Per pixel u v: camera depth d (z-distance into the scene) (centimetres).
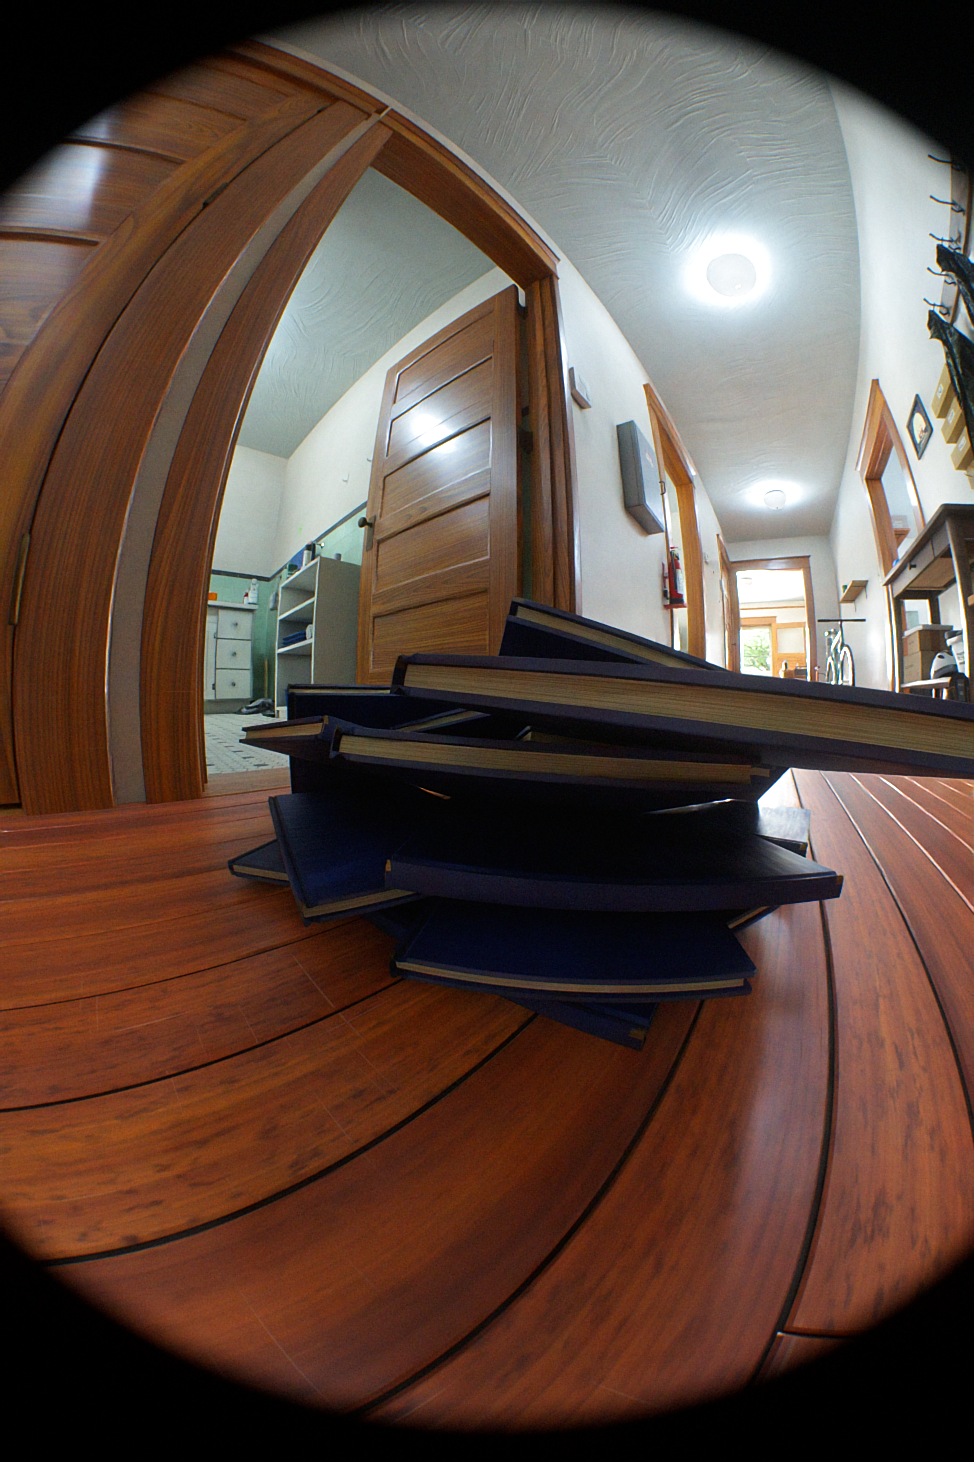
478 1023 11.7
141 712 32.1
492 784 12.5
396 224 91.4
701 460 300.7
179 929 14.2
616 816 23.5
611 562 131.3
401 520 146.4
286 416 237.9
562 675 7.4
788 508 350.8
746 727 5.2
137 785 32.7
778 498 320.5
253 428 242.4
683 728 5.7
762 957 13.7
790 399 186.7
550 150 51.3
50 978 7.1
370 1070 9.0
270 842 24.5
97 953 10.1
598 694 6.9
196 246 19.9
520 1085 8.8
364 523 155.0
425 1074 9.1
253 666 301.9
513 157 56.2
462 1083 8.9
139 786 32.9
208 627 228.9
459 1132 7.0
